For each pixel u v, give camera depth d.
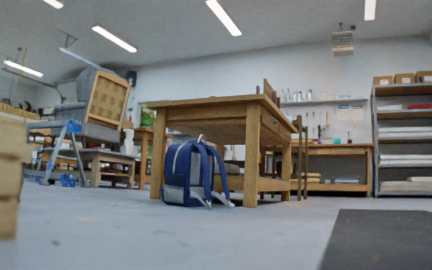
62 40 6.236
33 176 3.306
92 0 4.711
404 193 4.143
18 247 0.482
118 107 4.212
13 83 9.106
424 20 4.412
